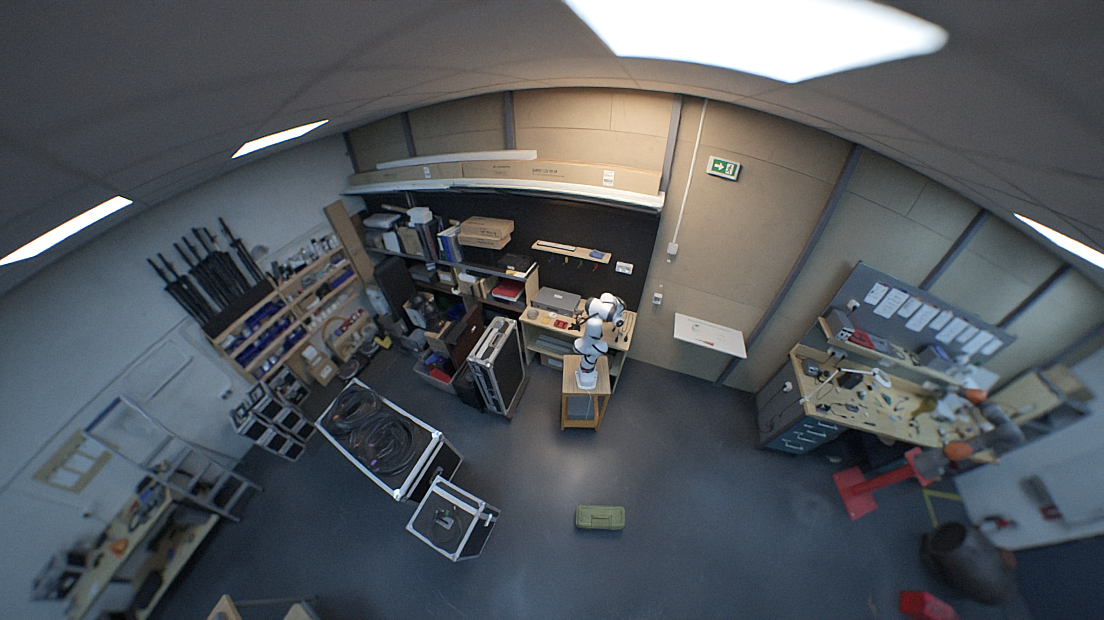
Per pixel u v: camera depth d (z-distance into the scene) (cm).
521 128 180.4
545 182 180.9
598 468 221.6
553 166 171.2
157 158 28.7
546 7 29.1
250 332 192.3
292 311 231.6
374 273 264.3
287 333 229.9
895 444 144.2
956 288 87.9
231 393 176.7
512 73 92.1
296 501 171.9
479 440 241.9
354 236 289.5
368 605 123.2
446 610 131.2
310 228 238.1
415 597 135.0
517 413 264.5
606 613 132.8
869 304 135.4
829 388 166.4
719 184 153.4
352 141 240.7
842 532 137.6
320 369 267.2
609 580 151.2
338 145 232.6
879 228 108.1
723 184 152.0
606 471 219.2
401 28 28.7
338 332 291.2
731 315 218.6
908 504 129.7
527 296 259.1
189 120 23.7
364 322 344.5
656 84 105.3
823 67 27.3
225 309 157.0
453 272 289.2
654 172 155.6
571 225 219.8
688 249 197.8
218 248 142.4
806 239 144.5
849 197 110.2
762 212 150.6
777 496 179.4
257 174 160.6
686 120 134.4
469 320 256.3
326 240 260.3
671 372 297.5
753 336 215.0
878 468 154.7
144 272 88.2
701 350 261.6
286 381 231.7
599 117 155.5
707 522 175.7
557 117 165.5
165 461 105.5
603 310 157.3
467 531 129.9
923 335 117.1
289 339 234.7
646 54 54.4
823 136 98.2
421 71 64.0
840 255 136.0
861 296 136.3
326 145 218.6
